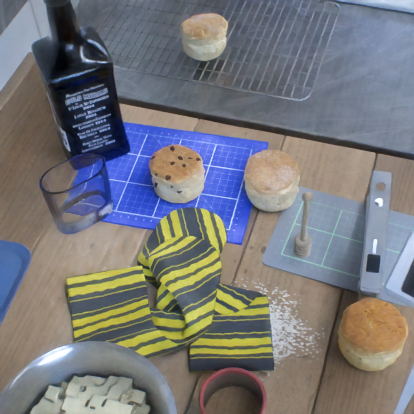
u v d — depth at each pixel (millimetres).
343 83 1066
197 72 1097
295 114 1031
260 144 993
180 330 819
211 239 894
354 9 1174
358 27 1145
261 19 1142
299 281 856
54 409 725
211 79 1086
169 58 1121
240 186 948
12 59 1003
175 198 924
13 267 882
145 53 1104
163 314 819
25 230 924
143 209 932
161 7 1203
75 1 1125
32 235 919
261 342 802
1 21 475
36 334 829
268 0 1201
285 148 990
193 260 870
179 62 1114
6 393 702
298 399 765
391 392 764
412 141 987
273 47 1125
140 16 1191
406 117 1016
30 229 925
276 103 1047
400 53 1101
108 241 907
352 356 769
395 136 994
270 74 1086
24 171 988
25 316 845
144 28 1171
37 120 1049
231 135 1011
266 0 1201
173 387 780
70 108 892
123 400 731
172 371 792
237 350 796
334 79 1072
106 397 727
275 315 829
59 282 872
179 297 816
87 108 902
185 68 1104
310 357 794
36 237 916
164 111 1068
